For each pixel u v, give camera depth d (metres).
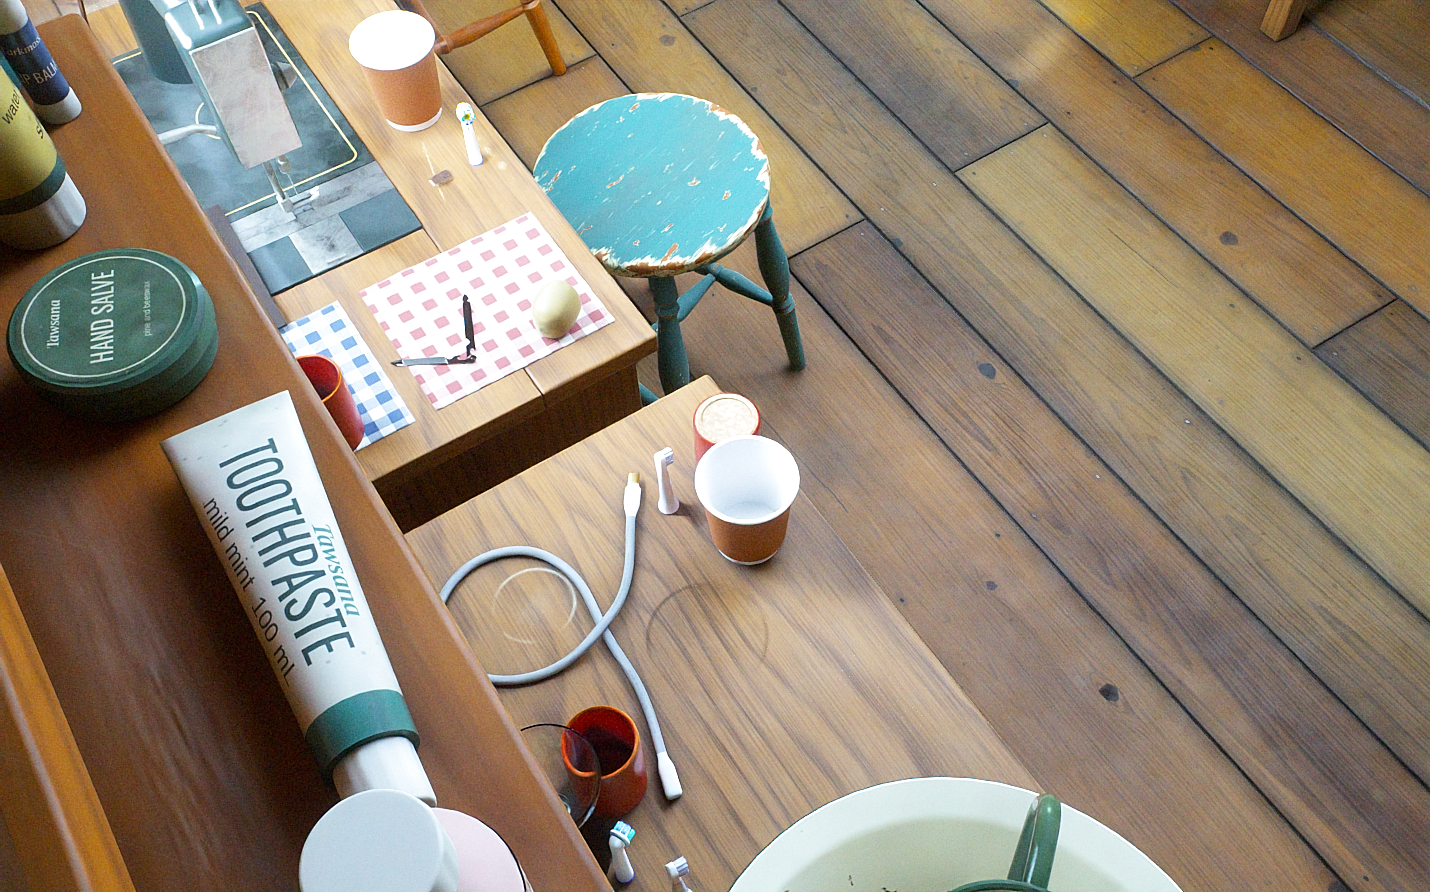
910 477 2.033
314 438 0.497
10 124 0.504
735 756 1.013
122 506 0.483
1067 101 2.443
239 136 1.181
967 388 2.118
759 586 1.088
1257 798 1.761
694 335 2.191
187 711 0.441
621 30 2.584
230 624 0.457
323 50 1.441
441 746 0.432
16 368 0.490
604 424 1.309
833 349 2.166
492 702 0.439
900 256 2.267
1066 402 2.097
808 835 0.888
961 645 1.884
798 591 1.084
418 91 1.331
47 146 0.527
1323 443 2.043
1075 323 2.179
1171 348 2.146
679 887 0.917
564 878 0.408
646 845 0.980
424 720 0.436
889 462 2.049
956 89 2.471
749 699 1.036
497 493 1.143
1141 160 2.361
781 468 1.065
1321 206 2.289
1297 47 2.492
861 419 2.092
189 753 0.434
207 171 1.348
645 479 1.146
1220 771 1.781
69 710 0.443
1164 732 1.811
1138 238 2.268
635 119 1.817
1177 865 1.719
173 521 0.480
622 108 1.828
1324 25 2.517
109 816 0.424
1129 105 2.432
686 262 1.687
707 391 1.193
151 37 1.370
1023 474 2.030
